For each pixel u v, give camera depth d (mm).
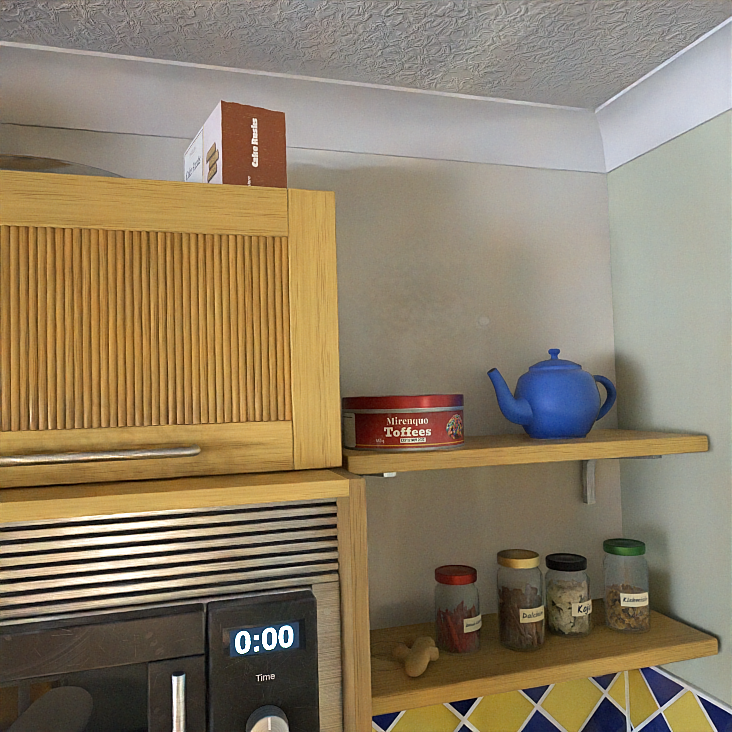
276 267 755
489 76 1044
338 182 1122
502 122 1176
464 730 1132
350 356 1113
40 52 922
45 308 683
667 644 1002
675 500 1119
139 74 982
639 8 867
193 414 721
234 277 740
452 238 1180
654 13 879
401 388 1137
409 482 1133
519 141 1209
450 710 1127
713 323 1035
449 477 1155
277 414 748
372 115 1113
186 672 632
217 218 734
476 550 1163
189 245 729
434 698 880
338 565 716
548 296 1231
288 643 661
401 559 1122
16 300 675
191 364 723
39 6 826
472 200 1195
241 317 740
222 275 738
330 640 709
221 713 639
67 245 691
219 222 735
